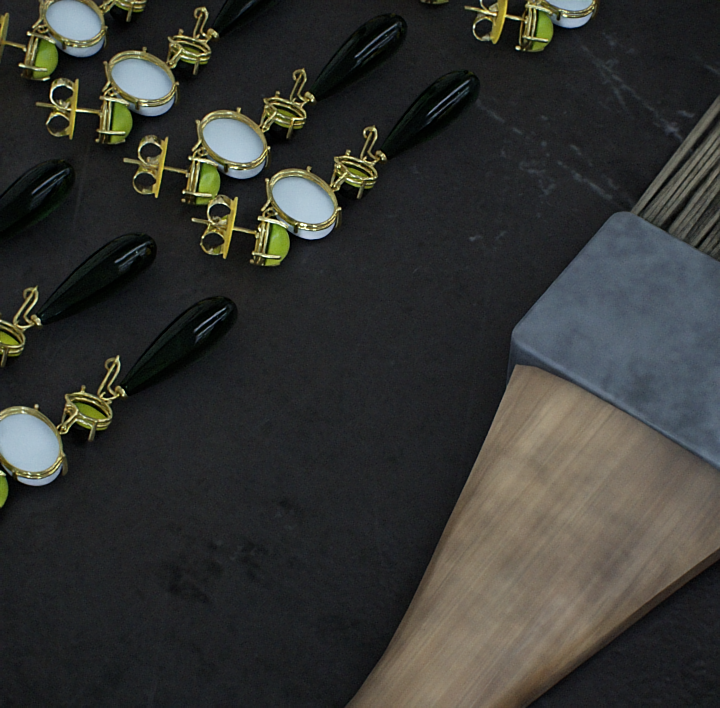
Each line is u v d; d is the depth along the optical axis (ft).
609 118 1.272
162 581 1.089
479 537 1.054
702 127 1.209
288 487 1.122
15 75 1.288
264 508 1.114
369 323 1.184
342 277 1.202
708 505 1.069
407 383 1.161
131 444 1.137
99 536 1.104
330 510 1.114
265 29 1.312
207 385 1.159
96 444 1.136
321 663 1.063
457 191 1.239
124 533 1.105
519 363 1.127
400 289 1.197
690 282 1.139
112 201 1.232
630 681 1.059
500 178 1.245
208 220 1.225
